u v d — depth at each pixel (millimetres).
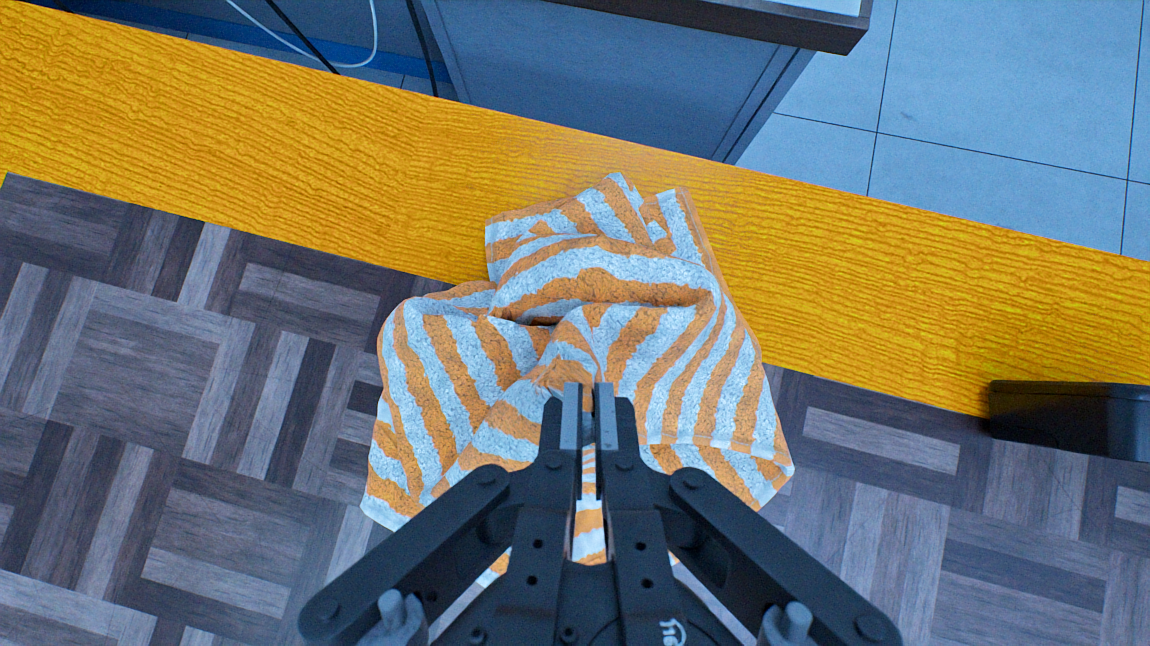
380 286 327
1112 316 312
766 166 1237
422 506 269
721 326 255
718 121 687
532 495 134
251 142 343
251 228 335
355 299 326
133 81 351
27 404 323
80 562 310
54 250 336
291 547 307
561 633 101
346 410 317
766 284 321
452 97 1284
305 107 345
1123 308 313
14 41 358
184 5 1213
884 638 99
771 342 316
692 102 659
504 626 96
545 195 332
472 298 303
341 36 1195
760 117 645
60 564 310
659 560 110
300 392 319
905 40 1269
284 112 345
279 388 320
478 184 335
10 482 317
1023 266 318
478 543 144
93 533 312
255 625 302
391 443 299
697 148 768
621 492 134
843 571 297
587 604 108
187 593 306
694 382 276
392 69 1282
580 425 159
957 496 300
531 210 319
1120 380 307
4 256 336
